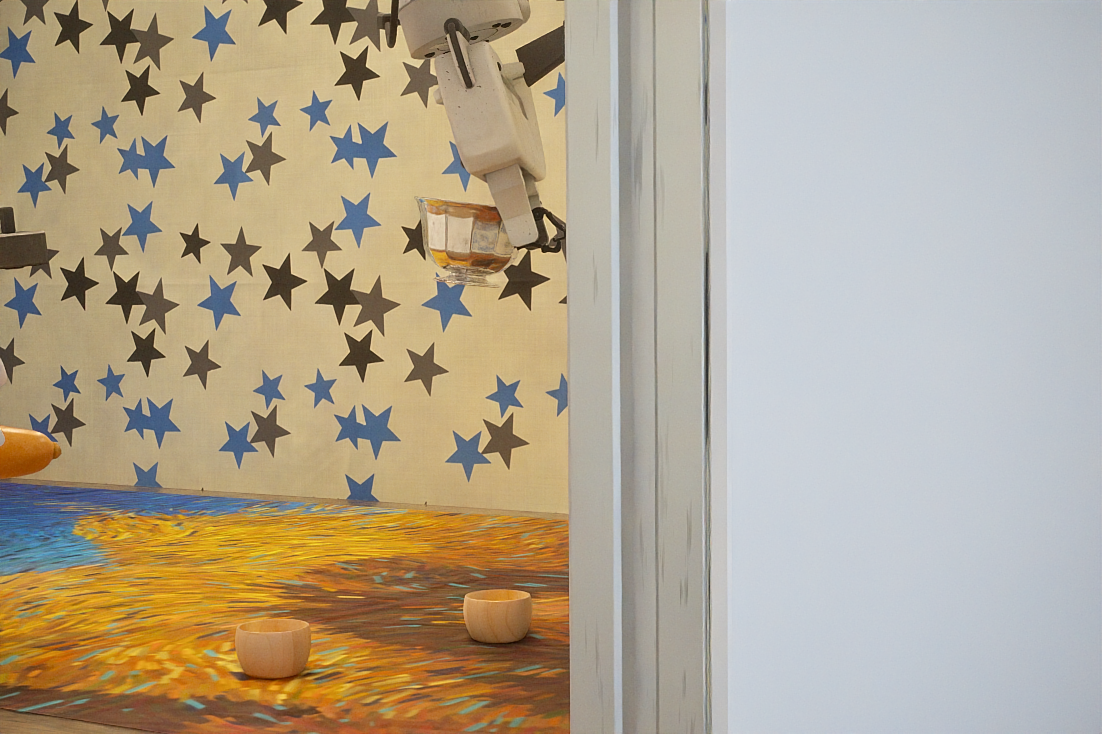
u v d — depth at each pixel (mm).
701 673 425
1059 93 748
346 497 2048
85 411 2239
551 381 1907
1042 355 727
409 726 995
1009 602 682
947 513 597
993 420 653
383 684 1100
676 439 425
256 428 2106
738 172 420
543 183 1899
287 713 1027
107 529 1807
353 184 2019
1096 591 845
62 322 2250
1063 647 777
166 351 2168
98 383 2225
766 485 441
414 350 1991
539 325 1910
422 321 1983
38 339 2272
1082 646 816
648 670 442
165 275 2163
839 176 487
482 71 988
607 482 435
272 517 1889
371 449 2027
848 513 500
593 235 433
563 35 1058
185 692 1083
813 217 469
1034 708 726
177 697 1070
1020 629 700
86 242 2223
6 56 2273
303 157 2052
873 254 517
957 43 597
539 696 1064
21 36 2258
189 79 2128
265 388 2097
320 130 2038
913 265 555
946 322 591
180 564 1577
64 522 1863
